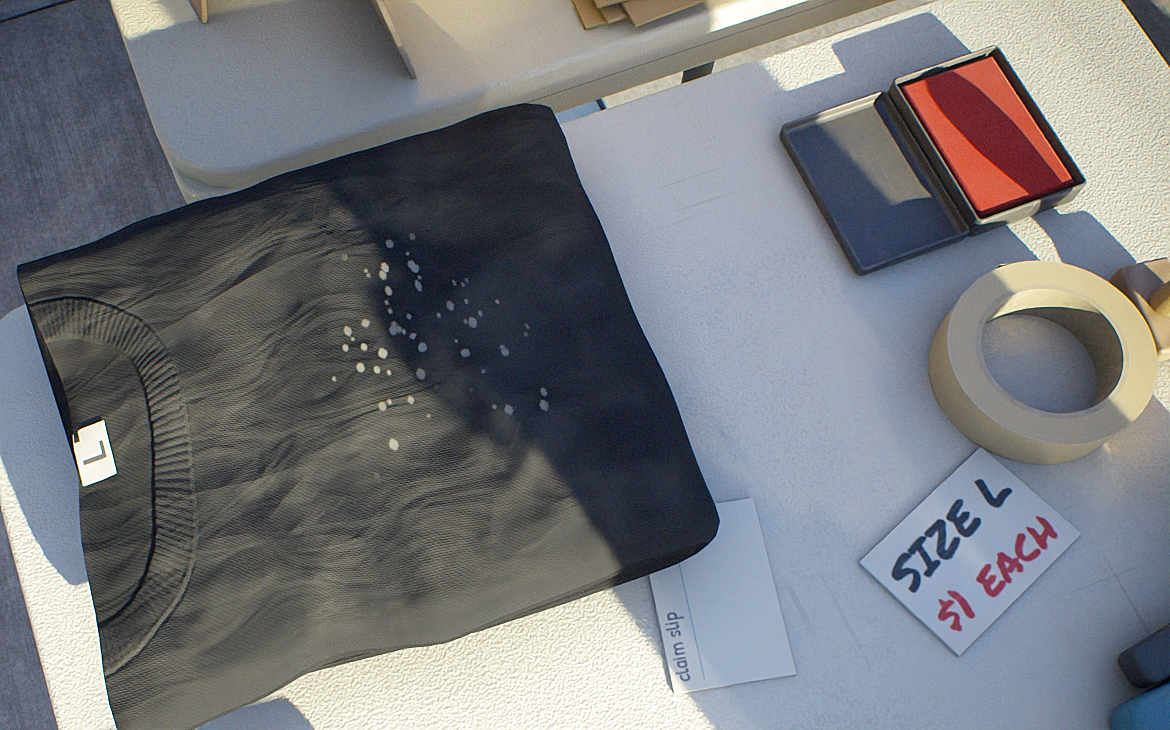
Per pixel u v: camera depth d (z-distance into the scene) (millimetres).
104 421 490
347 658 496
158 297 500
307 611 459
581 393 480
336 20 630
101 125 1515
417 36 625
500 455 473
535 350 488
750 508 531
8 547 1328
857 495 535
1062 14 621
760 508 534
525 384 482
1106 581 519
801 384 553
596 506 468
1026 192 569
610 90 655
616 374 484
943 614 513
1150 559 522
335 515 467
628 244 581
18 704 1268
